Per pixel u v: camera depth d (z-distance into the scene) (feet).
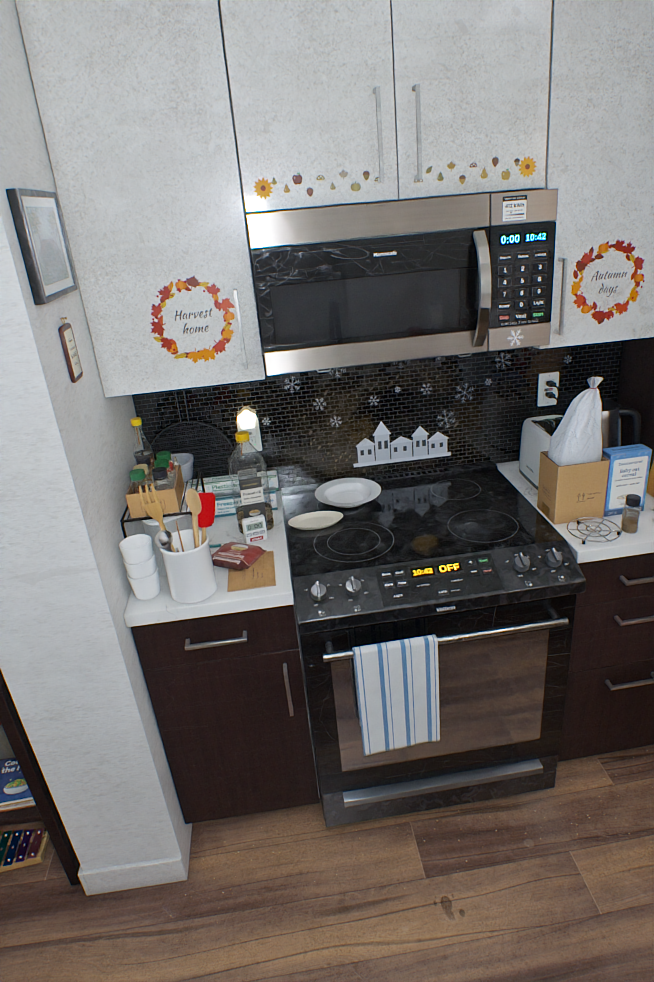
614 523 5.650
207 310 5.146
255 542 6.004
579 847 6.006
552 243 5.023
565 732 6.382
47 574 4.536
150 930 5.614
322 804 6.336
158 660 5.376
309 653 5.343
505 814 6.411
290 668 5.589
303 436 6.819
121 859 5.860
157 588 5.253
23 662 4.820
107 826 5.657
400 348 5.220
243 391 6.532
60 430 4.148
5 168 3.704
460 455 7.150
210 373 5.362
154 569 5.189
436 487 6.774
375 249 4.875
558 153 4.981
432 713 5.520
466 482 6.827
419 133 4.695
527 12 4.548
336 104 4.649
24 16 4.184
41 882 6.113
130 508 5.201
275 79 4.533
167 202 4.779
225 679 5.550
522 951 5.201
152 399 6.445
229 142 4.665
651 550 5.466
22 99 4.131
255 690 5.643
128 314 5.080
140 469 5.215
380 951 5.304
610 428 6.555
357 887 5.841
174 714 5.642
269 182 4.811
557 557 5.293
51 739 5.164
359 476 7.099
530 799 6.546
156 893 5.934
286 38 4.435
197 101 4.529
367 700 5.348
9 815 5.724
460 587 5.236
